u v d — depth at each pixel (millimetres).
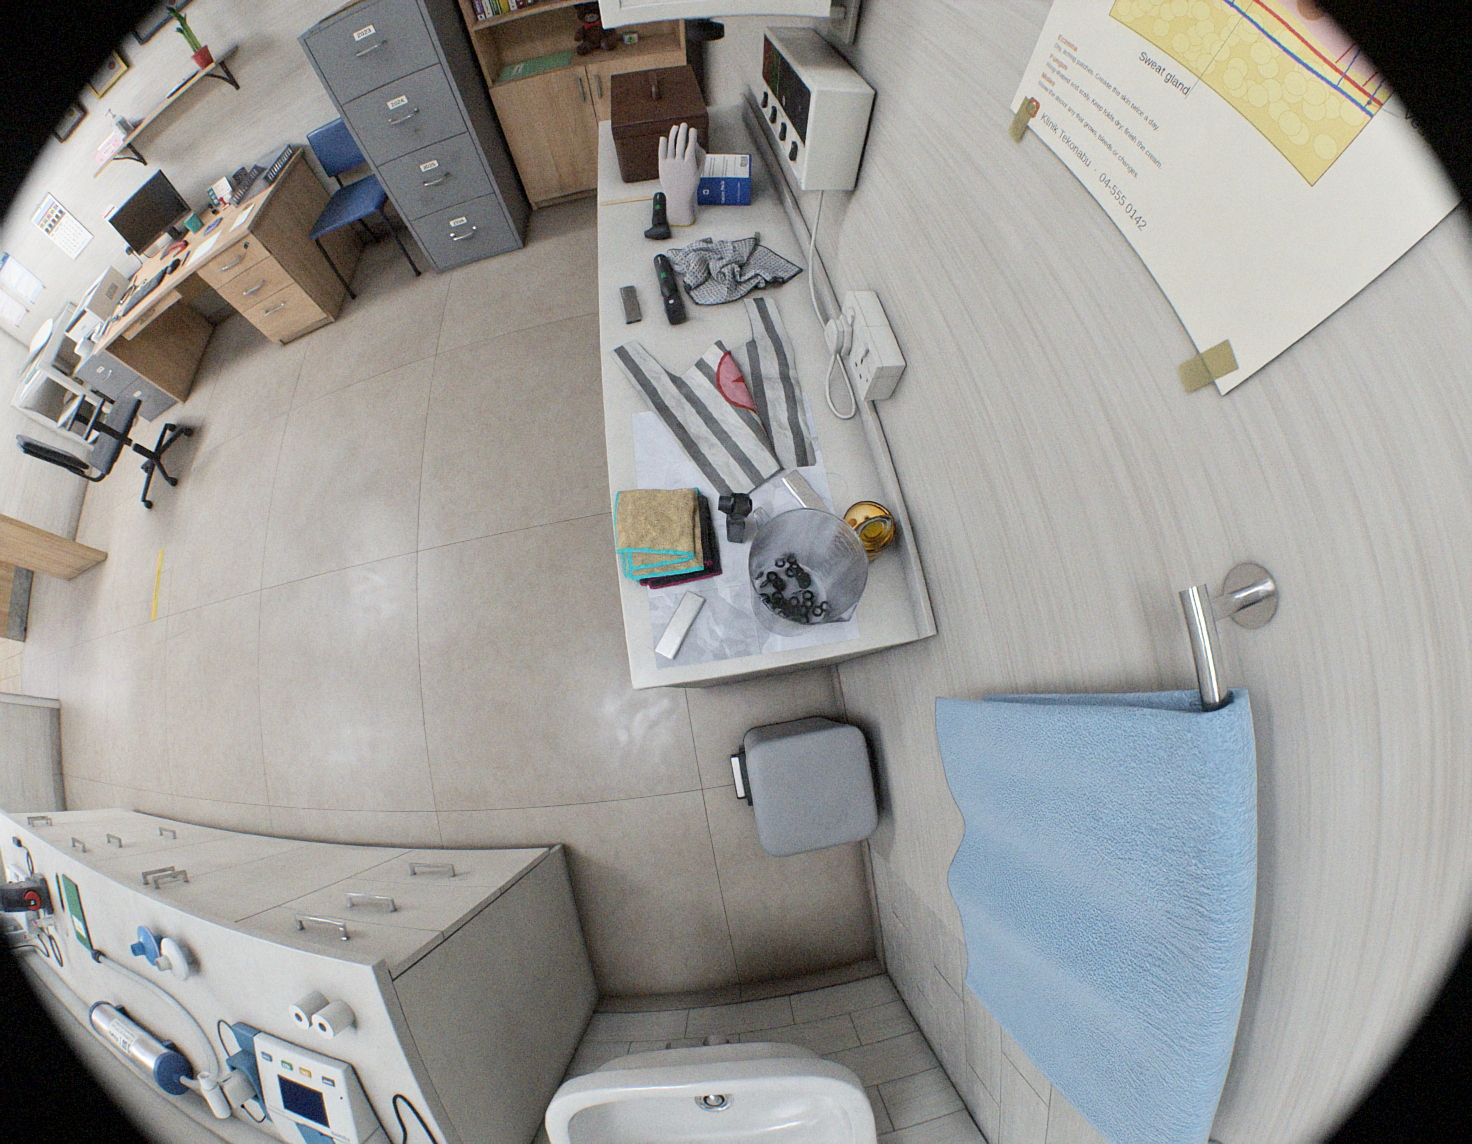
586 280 1785
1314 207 82
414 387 1665
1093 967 225
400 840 1266
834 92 418
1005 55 219
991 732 381
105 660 1335
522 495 1549
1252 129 90
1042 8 159
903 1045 785
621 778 1344
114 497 1580
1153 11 92
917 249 479
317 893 727
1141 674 283
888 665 895
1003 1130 396
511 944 834
